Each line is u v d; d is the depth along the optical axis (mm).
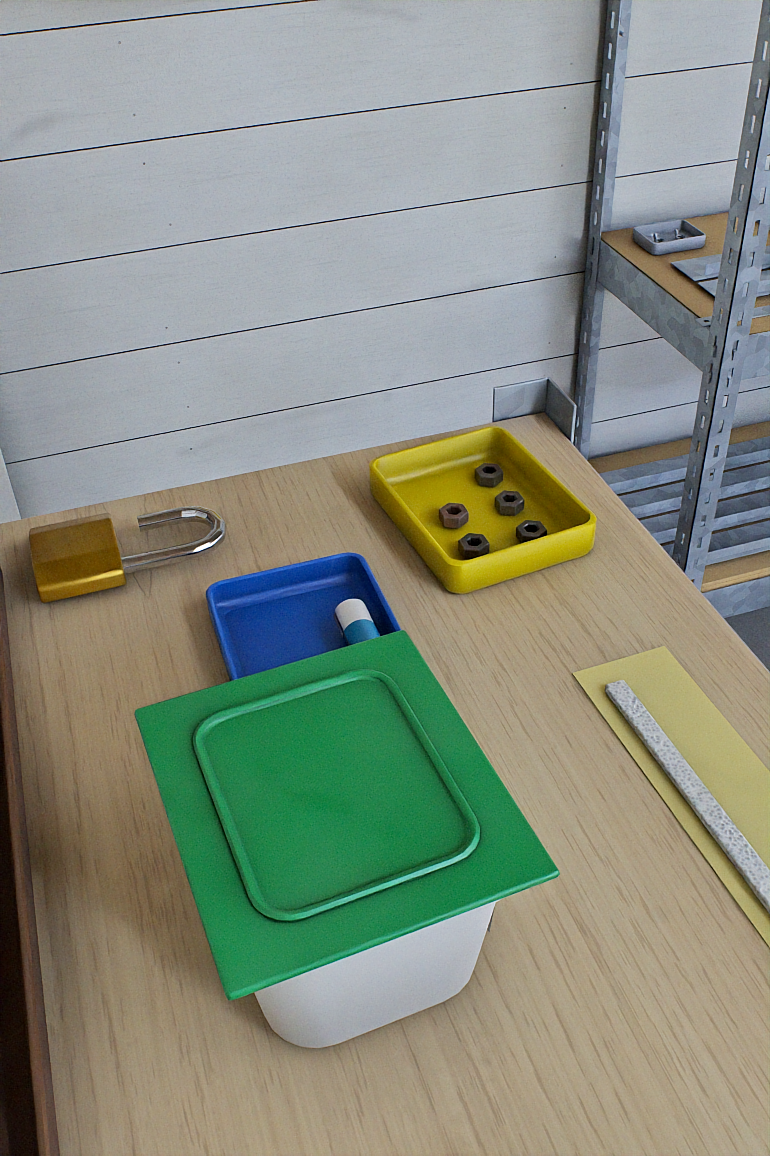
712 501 1596
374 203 1584
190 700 365
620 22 1530
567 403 612
